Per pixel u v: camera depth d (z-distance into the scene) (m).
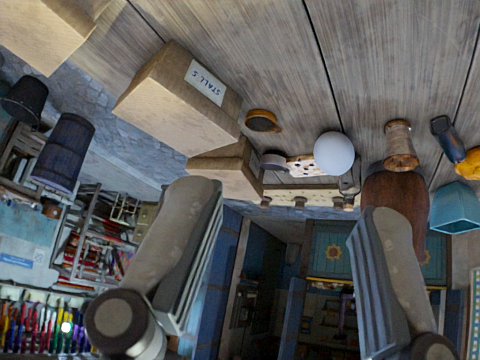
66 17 0.163
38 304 3.414
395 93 0.277
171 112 0.284
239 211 3.919
